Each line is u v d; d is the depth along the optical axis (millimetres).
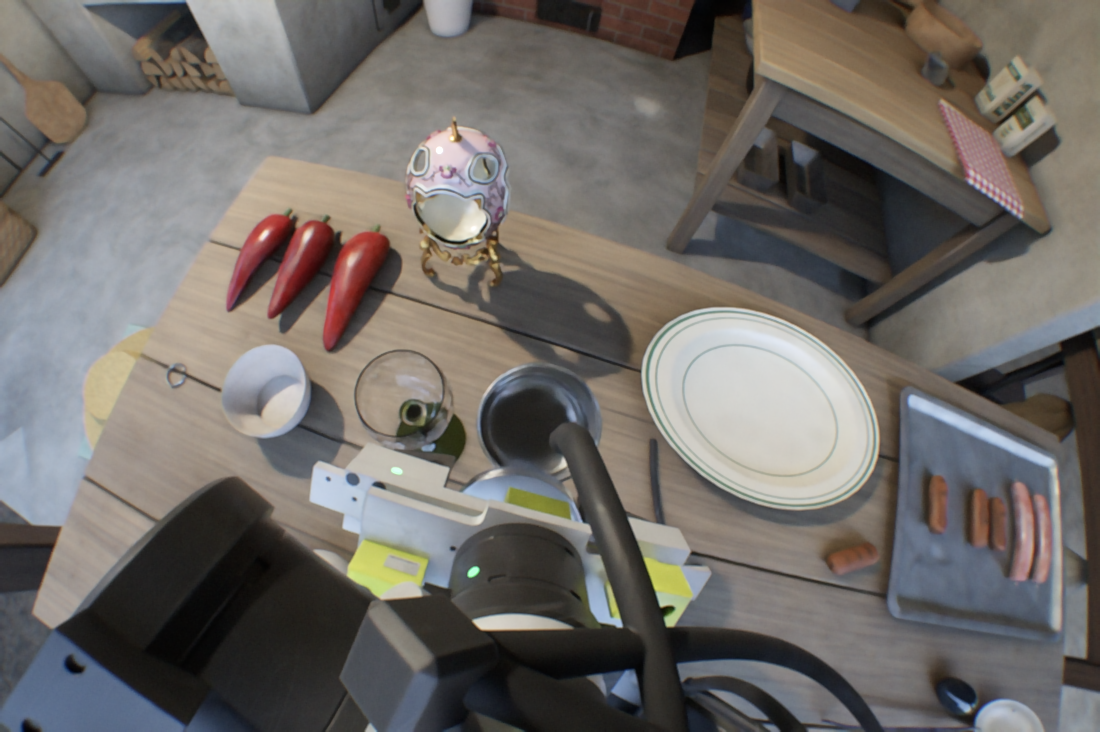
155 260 1304
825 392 500
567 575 148
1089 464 673
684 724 56
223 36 1233
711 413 481
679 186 1597
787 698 387
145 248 1317
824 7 916
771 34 790
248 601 60
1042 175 767
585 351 500
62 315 1199
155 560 51
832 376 494
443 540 172
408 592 95
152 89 1618
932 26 879
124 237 1326
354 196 544
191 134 1518
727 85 1558
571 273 530
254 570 66
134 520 385
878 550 450
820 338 538
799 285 1502
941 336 1084
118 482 395
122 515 384
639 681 59
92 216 1347
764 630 412
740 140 979
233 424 389
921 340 1170
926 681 396
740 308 539
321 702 58
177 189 1414
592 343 502
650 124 1710
